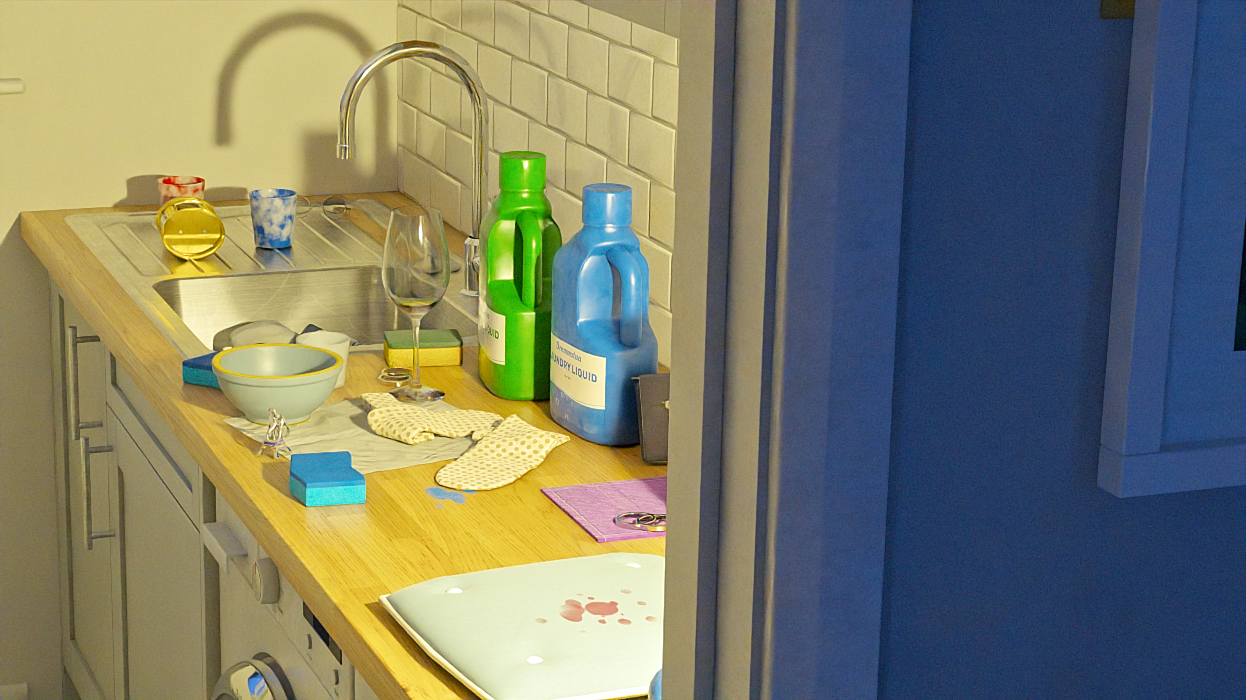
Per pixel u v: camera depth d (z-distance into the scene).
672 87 3.212
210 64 4.178
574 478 2.869
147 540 3.589
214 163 4.220
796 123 1.305
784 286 1.327
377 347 3.371
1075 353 1.415
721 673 1.425
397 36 4.273
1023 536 1.432
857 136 1.312
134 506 3.660
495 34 3.817
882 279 1.338
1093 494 1.442
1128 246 1.393
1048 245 1.391
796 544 1.363
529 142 3.714
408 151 4.271
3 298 4.148
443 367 3.295
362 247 3.952
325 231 4.052
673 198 3.237
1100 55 1.374
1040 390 1.412
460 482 2.825
